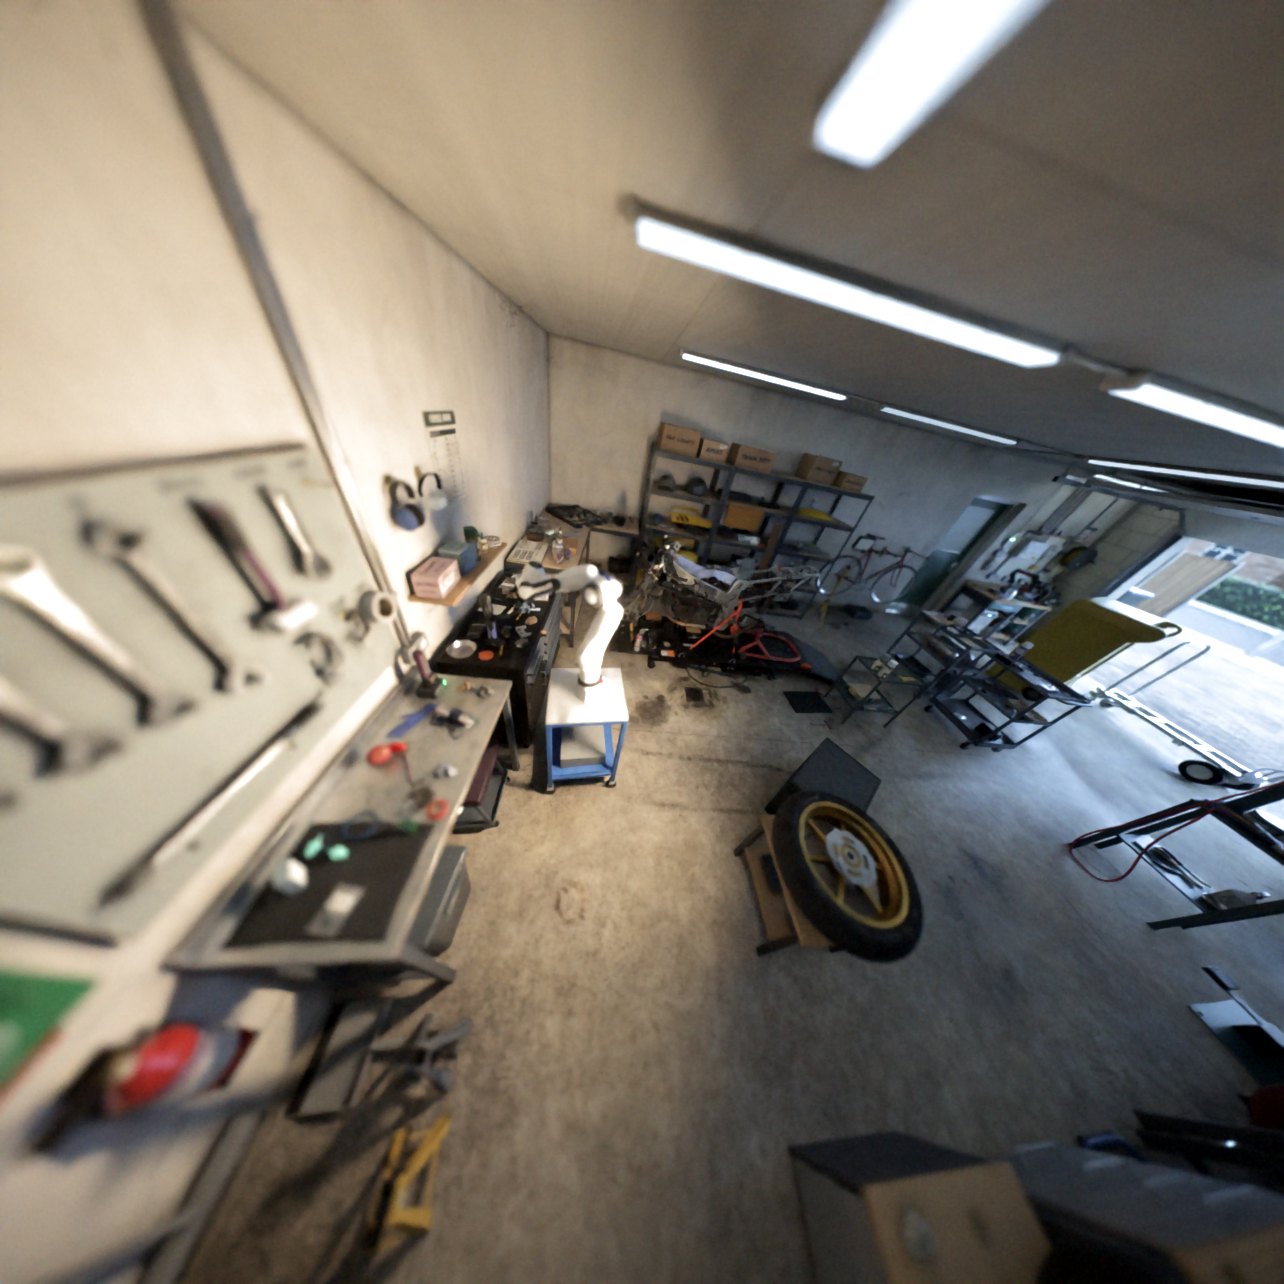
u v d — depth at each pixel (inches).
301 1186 36.83
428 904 45.41
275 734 33.07
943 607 208.56
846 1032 54.77
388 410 44.97
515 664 65.61
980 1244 31.49
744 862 73.37
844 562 184.97
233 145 25.40
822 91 17.77
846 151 18.34
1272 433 46.22
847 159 18.91
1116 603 143.12
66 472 19.53
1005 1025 59.30
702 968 57.82
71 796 20.39
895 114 15.82
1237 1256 26.06
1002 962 67.15
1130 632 128.16
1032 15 13.20
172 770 25.20
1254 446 61.11
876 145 17.58
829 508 164.51
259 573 28.26
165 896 25.68
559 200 33.87
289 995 39.96
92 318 19.81
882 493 160.90
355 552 40.58
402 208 43.23
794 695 124.10
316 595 35.86
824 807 59.30
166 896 25.75
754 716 111.92
